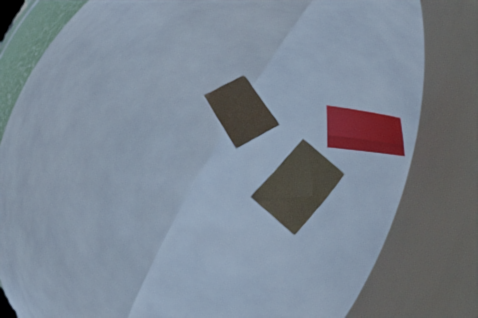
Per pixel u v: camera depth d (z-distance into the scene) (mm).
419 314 229
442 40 483
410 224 419
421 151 504
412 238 384
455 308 156
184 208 532
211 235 517
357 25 674
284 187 537
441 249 272
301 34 656
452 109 386
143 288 482
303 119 582
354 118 580
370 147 559
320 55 633
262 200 534
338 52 637
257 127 577
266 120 578
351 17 685
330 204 529
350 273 486
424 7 692
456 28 368
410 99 598
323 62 627
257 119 579
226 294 482
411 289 294
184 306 472
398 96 600
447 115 407
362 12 697
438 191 360
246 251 507
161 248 509
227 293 482
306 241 510
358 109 588
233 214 528
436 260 271
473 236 201
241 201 535
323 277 487
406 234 416
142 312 464
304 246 507
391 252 440
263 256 503
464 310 132
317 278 487
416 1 764
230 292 483
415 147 550
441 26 489
